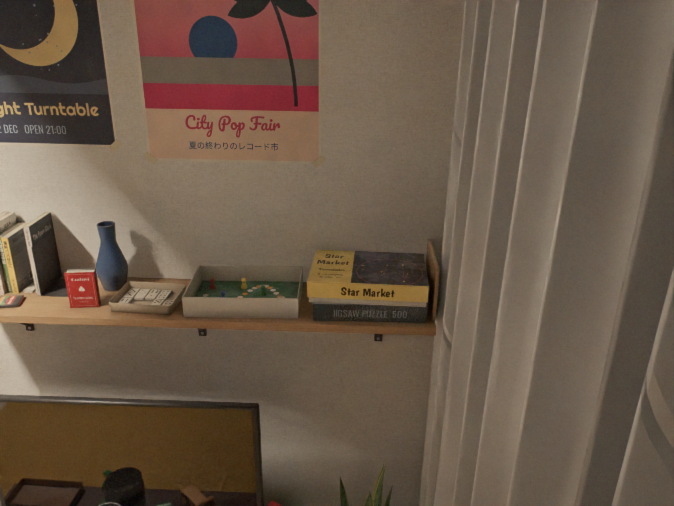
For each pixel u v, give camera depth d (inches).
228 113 56.08
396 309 54.18
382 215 59.38
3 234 57.69
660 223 16.61
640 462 16.74
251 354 66.10
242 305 54.72
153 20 53.21
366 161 57.37
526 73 31.32
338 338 64.91
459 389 46.07
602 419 19.10
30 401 60.58
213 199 59.41
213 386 67.91
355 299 53.99
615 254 22.26
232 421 60.56
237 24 53.07
